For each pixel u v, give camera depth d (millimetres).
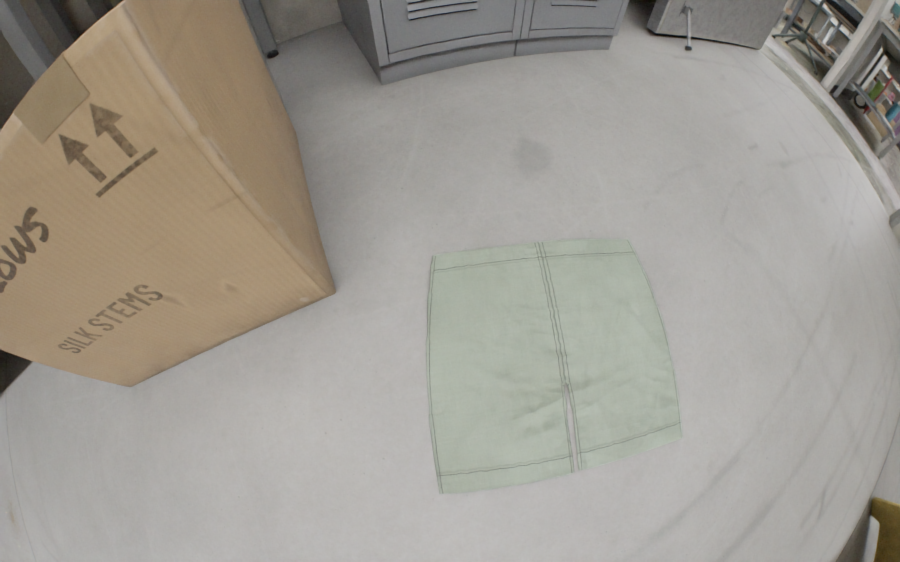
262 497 289
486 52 555
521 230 416
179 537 250
